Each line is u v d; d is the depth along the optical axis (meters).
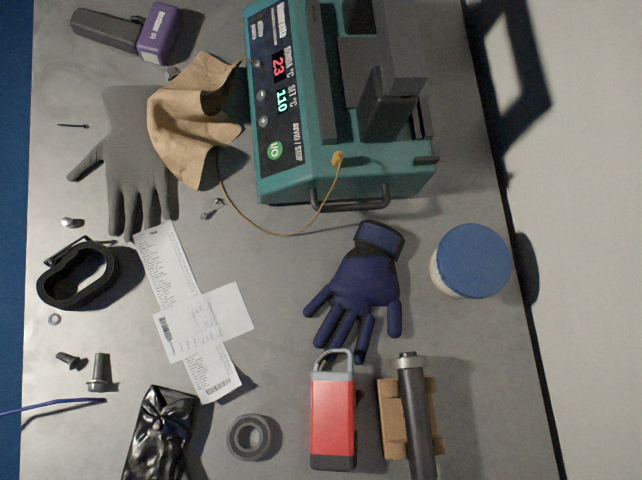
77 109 0.832
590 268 0.705
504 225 0.877
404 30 0.609
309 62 0.777
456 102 0.928
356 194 0.814
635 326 0.631
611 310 0.670
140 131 0.805
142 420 0.712
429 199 0.871
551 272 0.795
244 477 0.723
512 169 0.884
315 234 0.829
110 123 0.812
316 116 0.754
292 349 0.777
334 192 0.794
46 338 0.737
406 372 0.723
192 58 0.882
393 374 0.787
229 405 0.745
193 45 0.889
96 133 0.825
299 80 0.769
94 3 0.885
